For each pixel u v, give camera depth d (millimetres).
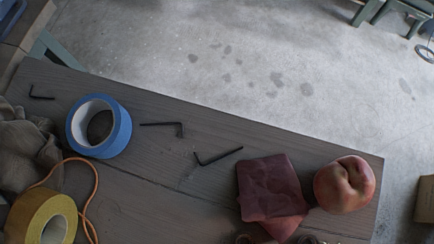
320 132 1294
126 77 1418
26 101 406
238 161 368
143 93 406
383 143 1263
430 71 1424
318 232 329
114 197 351
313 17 1555
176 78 1410
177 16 1562
